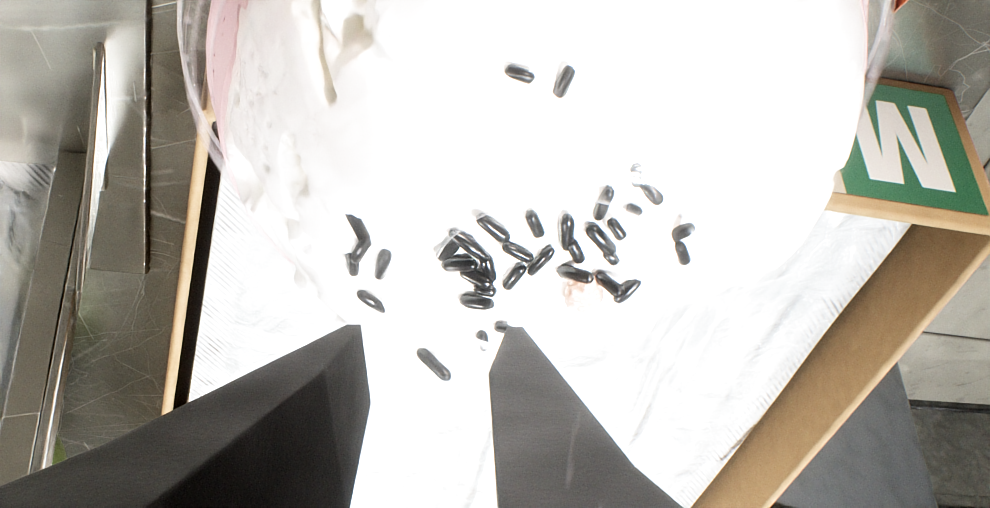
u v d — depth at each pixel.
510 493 0.088
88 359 0.450
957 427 1.879
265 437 0.108
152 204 0.386
